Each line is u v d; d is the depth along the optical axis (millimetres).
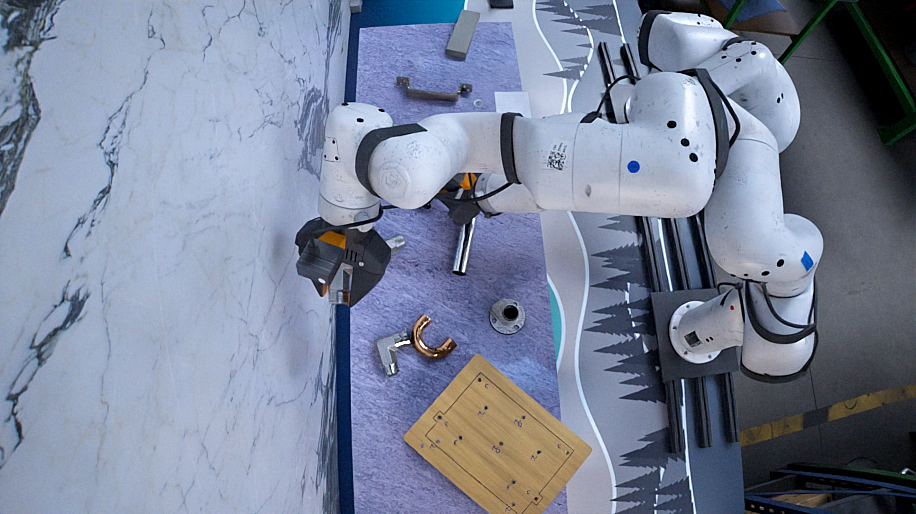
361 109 512
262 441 502
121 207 280
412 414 878
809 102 2009
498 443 796
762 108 554
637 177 391
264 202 566
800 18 2213
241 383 464
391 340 892
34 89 193
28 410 183
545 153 420
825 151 1916
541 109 1094
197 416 364
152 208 320
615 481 835
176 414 331
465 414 812
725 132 406
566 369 906
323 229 506
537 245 986
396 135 478
